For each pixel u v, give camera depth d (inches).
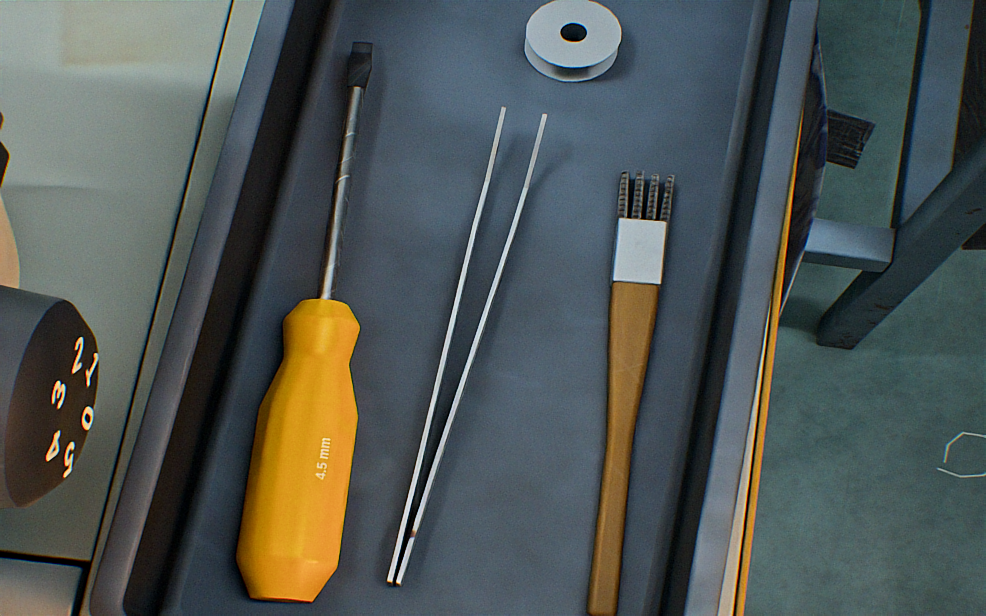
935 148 38.67
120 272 14.96
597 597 13.68
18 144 15.37
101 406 14.55
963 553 43.95
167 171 15.29
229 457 14.24
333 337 14.00
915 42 48.98
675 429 14.36
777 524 44.17
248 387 14.45
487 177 14.92
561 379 14.50
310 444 13.55
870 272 40.14
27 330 10.54
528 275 14.82
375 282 14.78
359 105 14.94
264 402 13.94
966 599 43.55
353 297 14.74
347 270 14.82
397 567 13.94
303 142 15.22
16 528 14.18
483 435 14.33
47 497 14.27
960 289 46.42
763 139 13.93
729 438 12.81
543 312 14.70
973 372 45.61
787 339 45.89
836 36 49.02
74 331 10.92
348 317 14.12
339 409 13.75
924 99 39.09
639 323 14.47
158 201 15.19
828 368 45.62
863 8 49.34
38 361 10.50
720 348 13.78
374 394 14.44
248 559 13.34
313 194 15.06
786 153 13.62
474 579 13.91
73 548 14.13
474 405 14.42
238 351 14.53
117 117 15.47
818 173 18.96
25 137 15.39
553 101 15.39
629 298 14.55
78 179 15.26
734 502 12.67
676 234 14.96
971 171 32.14
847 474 44.63
